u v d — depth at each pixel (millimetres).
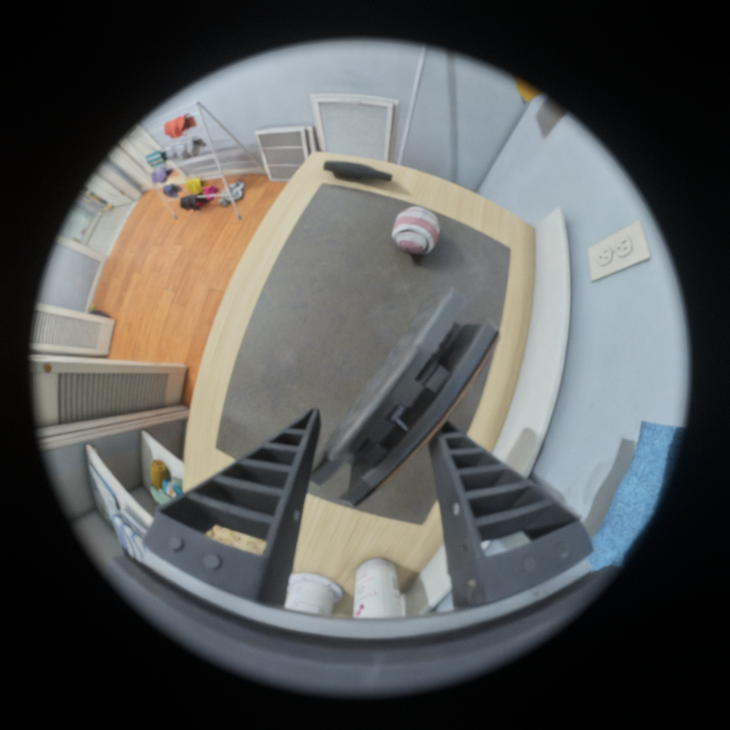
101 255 1189
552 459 210
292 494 55
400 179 325
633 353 116
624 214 102
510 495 51
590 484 131
